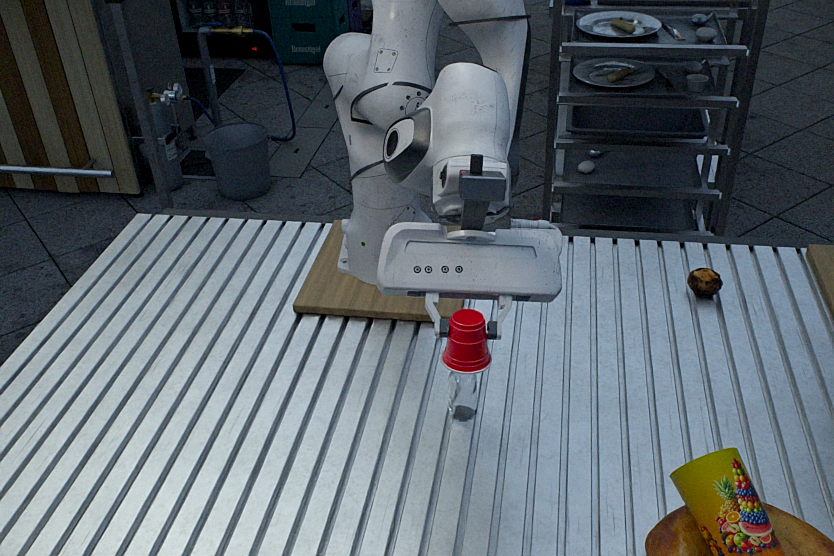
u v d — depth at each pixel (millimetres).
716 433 1102
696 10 2531
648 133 3063
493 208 897
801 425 1091
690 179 2599
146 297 1407
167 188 3128
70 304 1399
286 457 1084
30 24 3187
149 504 1043
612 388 1166
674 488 1012
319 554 966
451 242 888
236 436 1120
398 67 1142
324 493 1030
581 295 1355
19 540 990
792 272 1383
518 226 910
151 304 1388
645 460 1052
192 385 1211
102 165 3506
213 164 3504
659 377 1181
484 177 768
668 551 878
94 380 1231
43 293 3031
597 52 2306
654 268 1411
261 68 4931
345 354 1255
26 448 1119
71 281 3089
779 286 1352
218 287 1422
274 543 970
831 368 1181
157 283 1443
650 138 2821
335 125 4182
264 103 4471
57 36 3198
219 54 5178
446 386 1185
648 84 2485
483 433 1104
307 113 4327
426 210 3418
